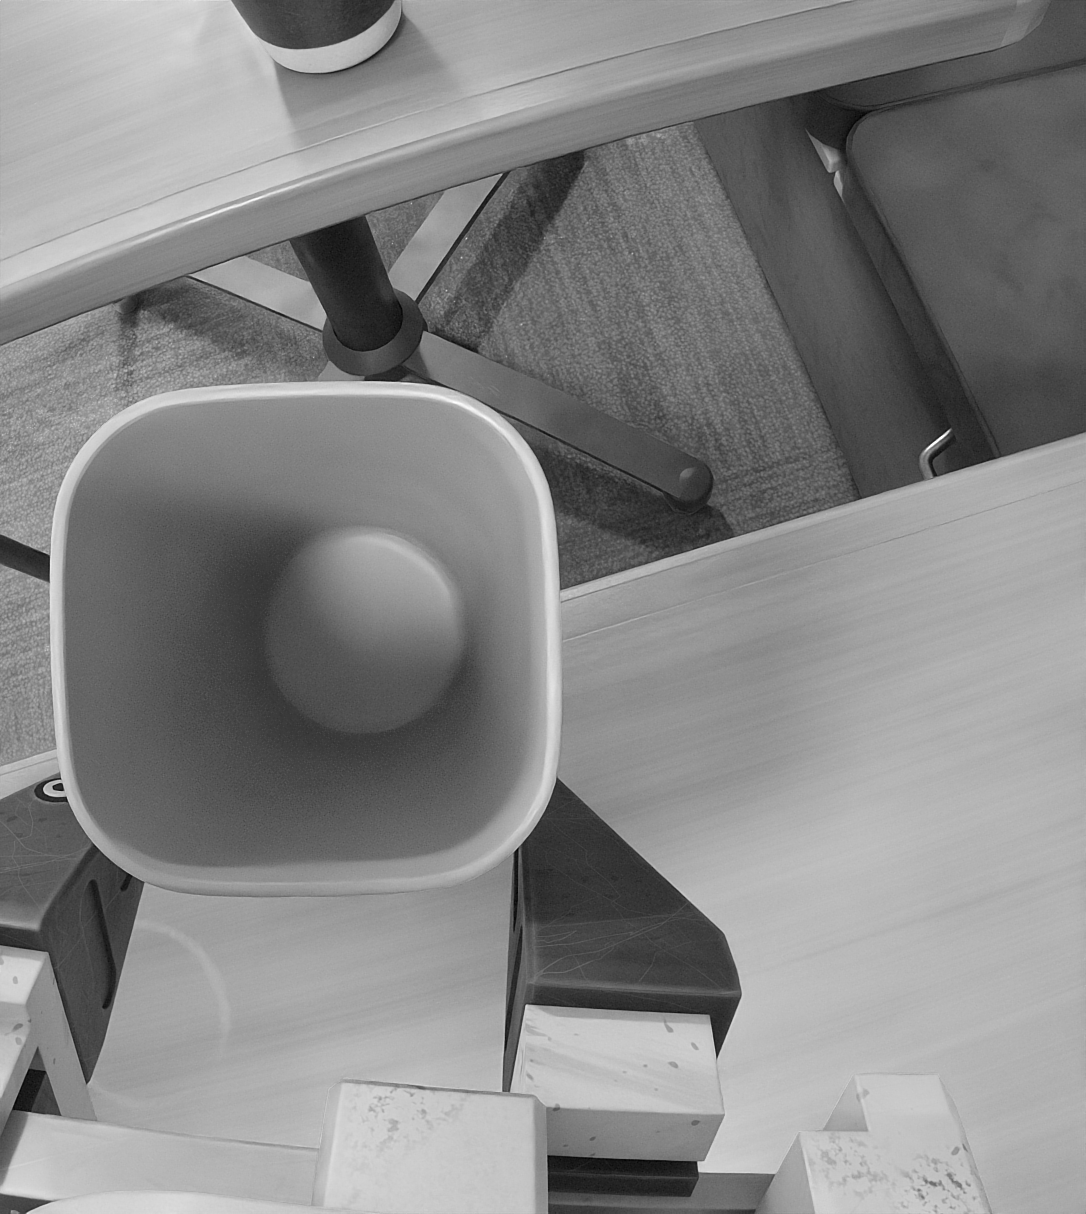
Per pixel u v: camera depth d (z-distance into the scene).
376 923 0.294
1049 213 0.652
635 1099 0.110
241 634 0.206
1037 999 0.272
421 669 0.223
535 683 0.136
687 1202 0.118
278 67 0.381
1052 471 0.312
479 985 0.287
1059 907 0.278
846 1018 0.276
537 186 1.235
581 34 0.371
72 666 0.124
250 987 0.292
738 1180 0.121
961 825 0.287
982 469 0.315
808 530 0.314
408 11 0.382
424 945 0.291
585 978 0.119
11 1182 0.099
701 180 1.218
